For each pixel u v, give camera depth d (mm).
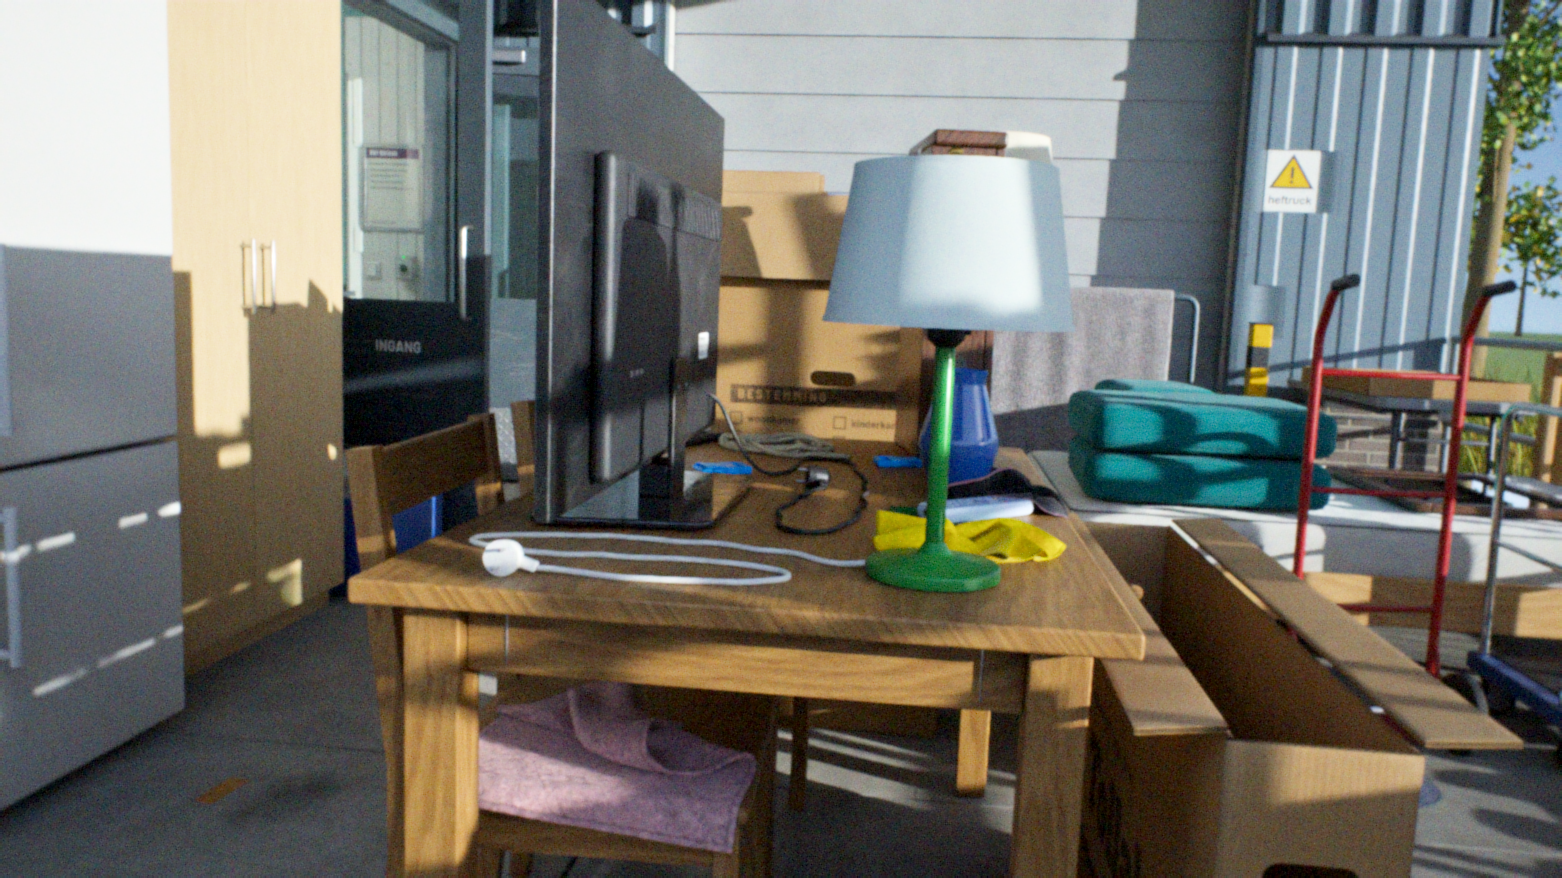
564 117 1172
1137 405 3371
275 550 3304
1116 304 5625
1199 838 1142
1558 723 2678
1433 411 4679
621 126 1388
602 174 1279
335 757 2544
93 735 2375
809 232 2655
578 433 1279
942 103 6159
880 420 2716
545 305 1165
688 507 1563
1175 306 6168
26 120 2112
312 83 3367
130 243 2407
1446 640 3819
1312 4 5646
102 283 2331
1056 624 1111
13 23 2070
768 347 2728
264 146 3142
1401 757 1041
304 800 2329
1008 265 1127
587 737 1485
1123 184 6106
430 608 1173
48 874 2005
